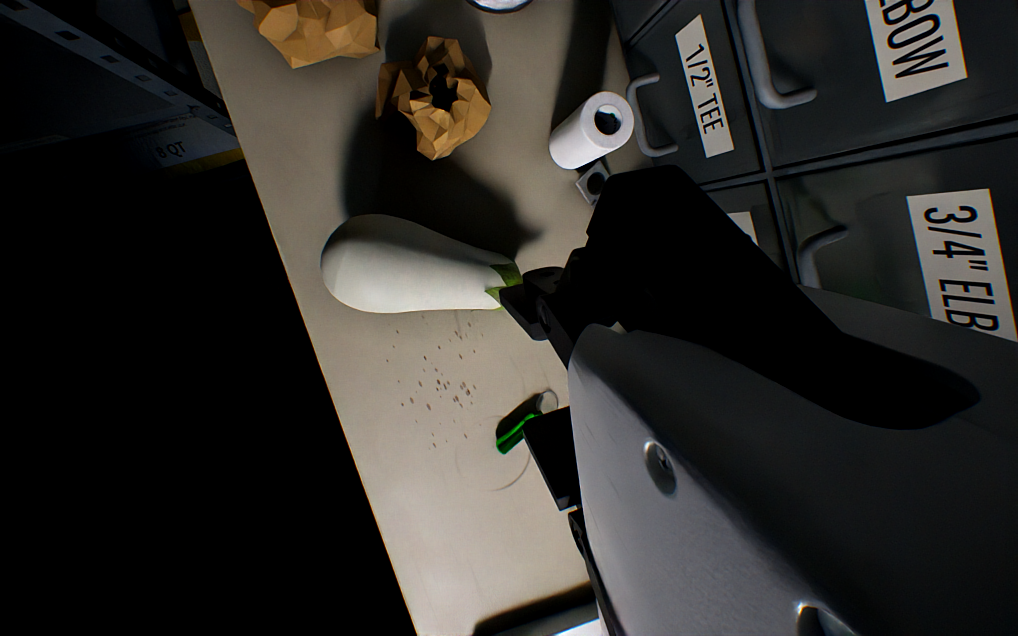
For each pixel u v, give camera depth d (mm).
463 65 278
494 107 321
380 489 313
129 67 457
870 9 164
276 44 267
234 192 1093
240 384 1110
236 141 924
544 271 130
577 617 335
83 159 914
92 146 916
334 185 299
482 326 324
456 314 320
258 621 1139
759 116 232
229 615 1123
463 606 329
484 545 330
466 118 278
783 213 237
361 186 303
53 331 968
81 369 982
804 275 201
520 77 324
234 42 283
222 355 1099
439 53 270
